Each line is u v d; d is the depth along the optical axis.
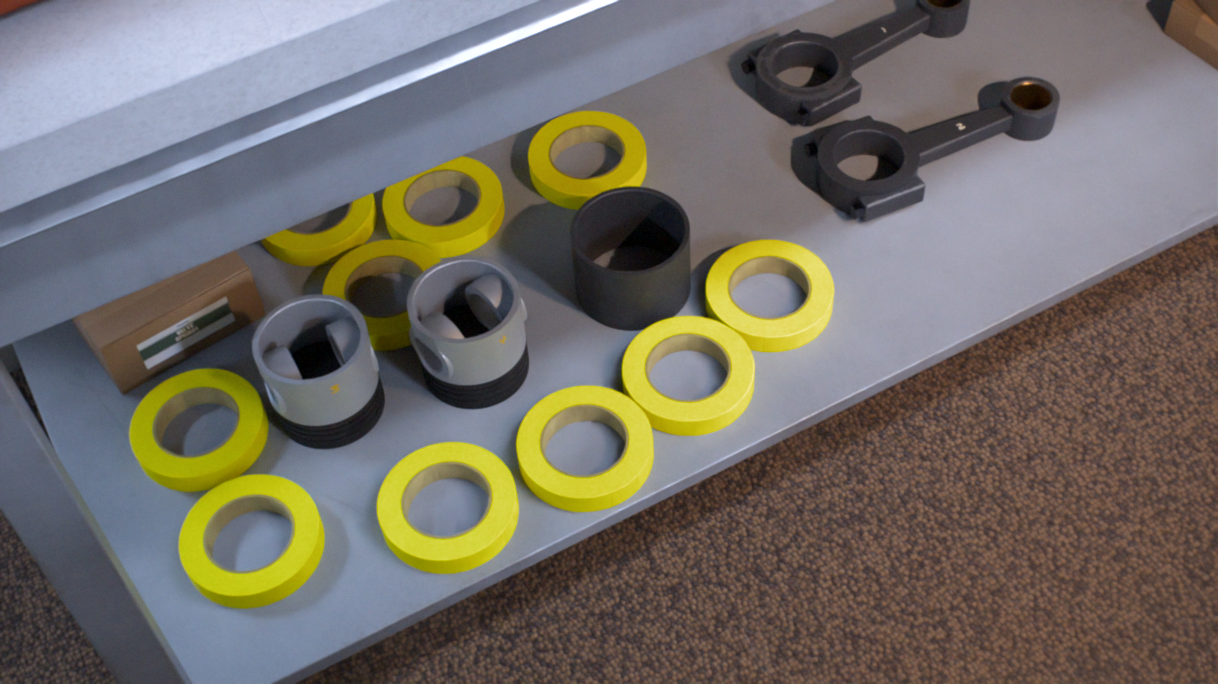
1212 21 1.691
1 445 0.906
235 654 1.336
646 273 1.466
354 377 1.406
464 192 1.659
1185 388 1.697
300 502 1.399
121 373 1.493
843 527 1.612
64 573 1.015
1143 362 1.721
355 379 1.409
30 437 0.913
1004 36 1.766
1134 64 1.728
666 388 1.487
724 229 1.608
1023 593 1.555
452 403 1.482
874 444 1.673
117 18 0.781
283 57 0.772
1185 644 1.512
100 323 1.474
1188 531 1.588
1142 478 1.630
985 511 1.615
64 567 1.011
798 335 1.493
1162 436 1.660
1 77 0.758
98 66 0.759
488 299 1.446
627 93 1.740
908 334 1.512
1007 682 1.497
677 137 1.693
